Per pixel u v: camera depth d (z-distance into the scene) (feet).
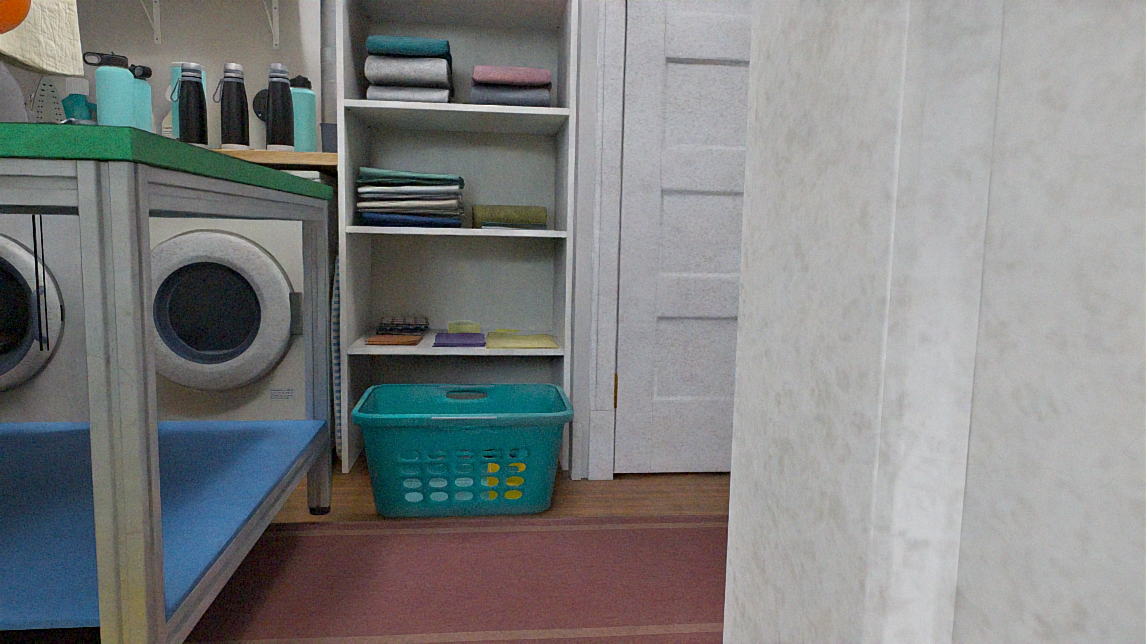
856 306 0.595
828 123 0.654
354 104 6.748
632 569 5.166
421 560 5.232
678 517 6.110
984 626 0.486
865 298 0.580
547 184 8.447
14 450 4.990
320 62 8.748
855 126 0.601
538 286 8.566
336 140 8.245
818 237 0.673
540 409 7.045
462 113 7.019
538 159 8.405
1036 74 0.444
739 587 0.895
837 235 0.632
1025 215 0.452
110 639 2.759
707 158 6.912
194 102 6.980
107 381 2.668
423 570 5.080
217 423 5.785
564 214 7.339
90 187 2.576
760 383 0.828
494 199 8.401
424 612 4.521
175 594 3.097
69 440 5.247
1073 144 0.414
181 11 8.716
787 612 0.736
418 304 8.441
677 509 6.355
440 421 5.781
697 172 6.916
